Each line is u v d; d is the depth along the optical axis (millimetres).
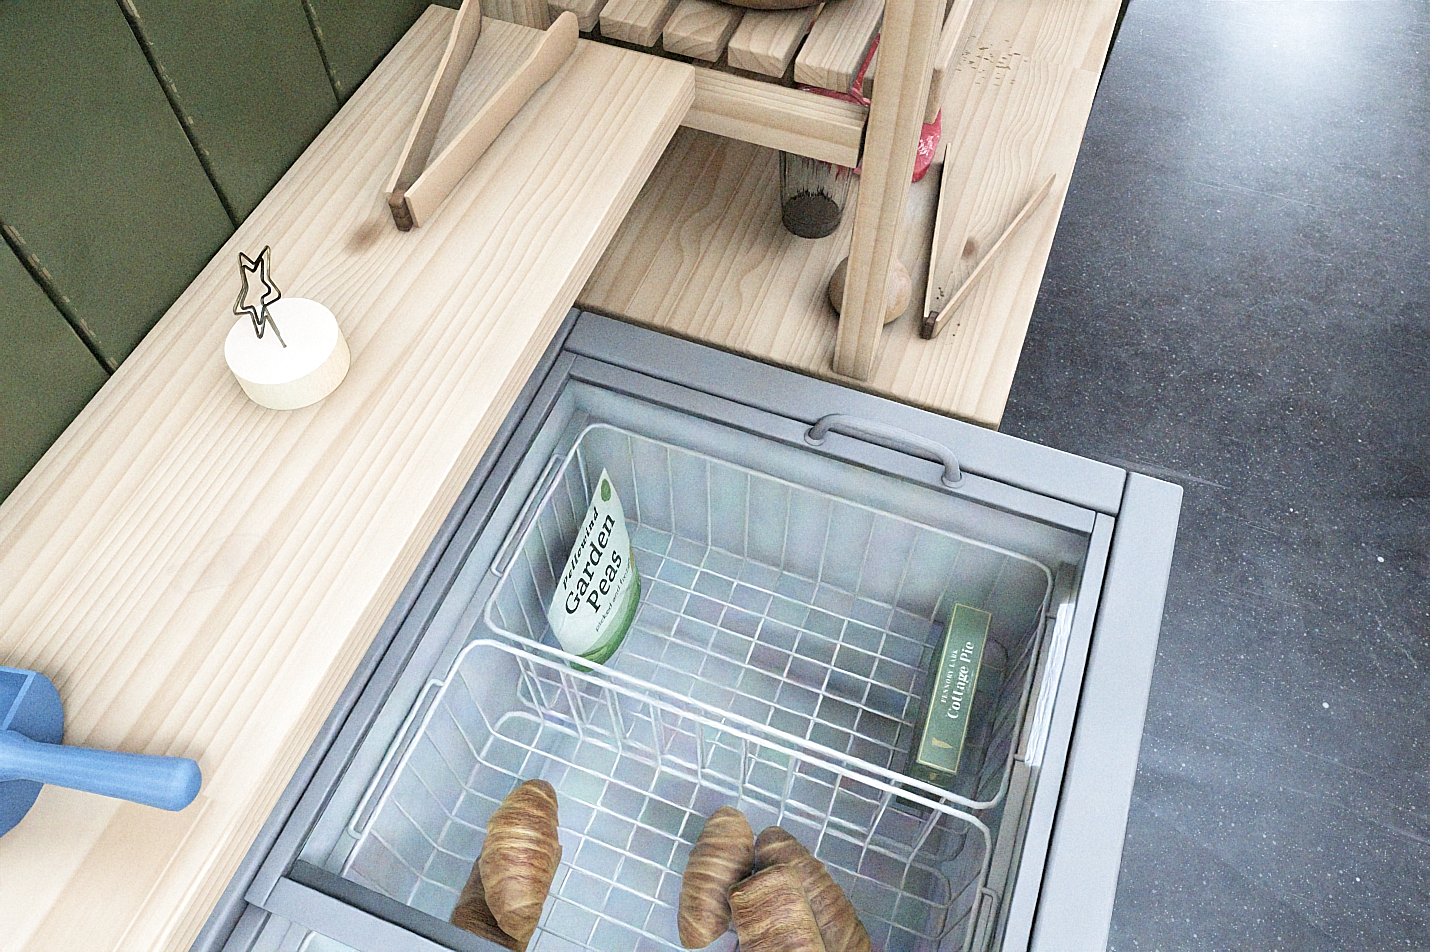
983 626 1033
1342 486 1985
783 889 933
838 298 1069
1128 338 2178
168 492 558
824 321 1087
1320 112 2549
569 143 702
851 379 1047
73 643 512
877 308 954
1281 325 2194
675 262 1132
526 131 708
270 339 583
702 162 1215
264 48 640
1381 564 1897
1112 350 2162
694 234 1154
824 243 1146
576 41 751
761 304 1100
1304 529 1936
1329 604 1855
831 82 829
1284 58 2658
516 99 707
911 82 757
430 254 649
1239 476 1998
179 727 490
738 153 1223
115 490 559
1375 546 1916
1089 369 2136
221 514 551
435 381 596
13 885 453
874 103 782
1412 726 1737
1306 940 1565
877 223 874
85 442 575
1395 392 2101
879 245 893
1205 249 2311
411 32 766
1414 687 1773
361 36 724
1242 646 1814
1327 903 1592
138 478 563
